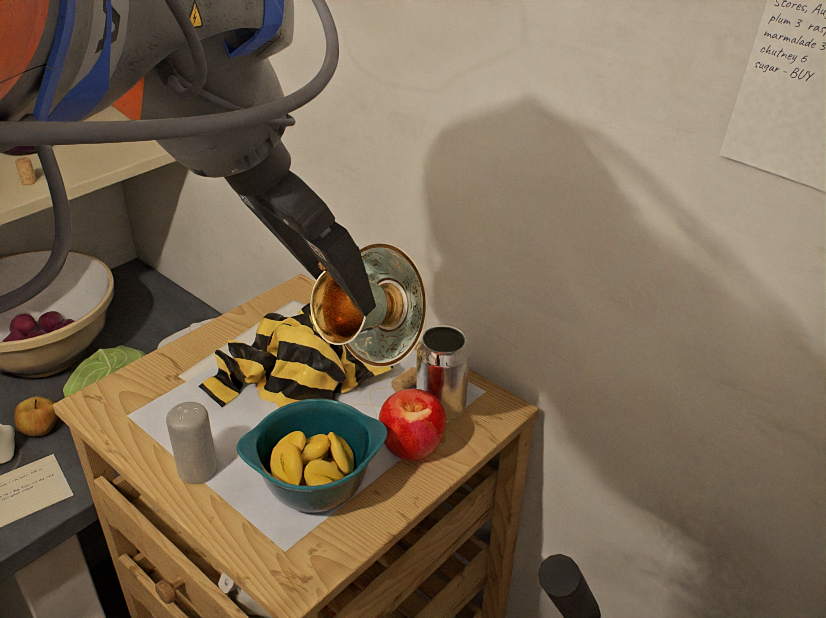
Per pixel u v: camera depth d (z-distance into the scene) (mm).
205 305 1592
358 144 1084
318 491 843
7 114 310
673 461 946
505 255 987
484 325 1070
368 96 1030
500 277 1010
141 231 1673
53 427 1288
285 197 643
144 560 1225
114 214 1653
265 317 1144
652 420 941
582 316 945
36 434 1269
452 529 1090
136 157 1334
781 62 670
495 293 1029
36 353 1308
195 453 901
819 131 672
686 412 901
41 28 275
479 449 985
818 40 644
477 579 1246
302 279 1283
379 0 947
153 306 1587
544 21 809
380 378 1089
